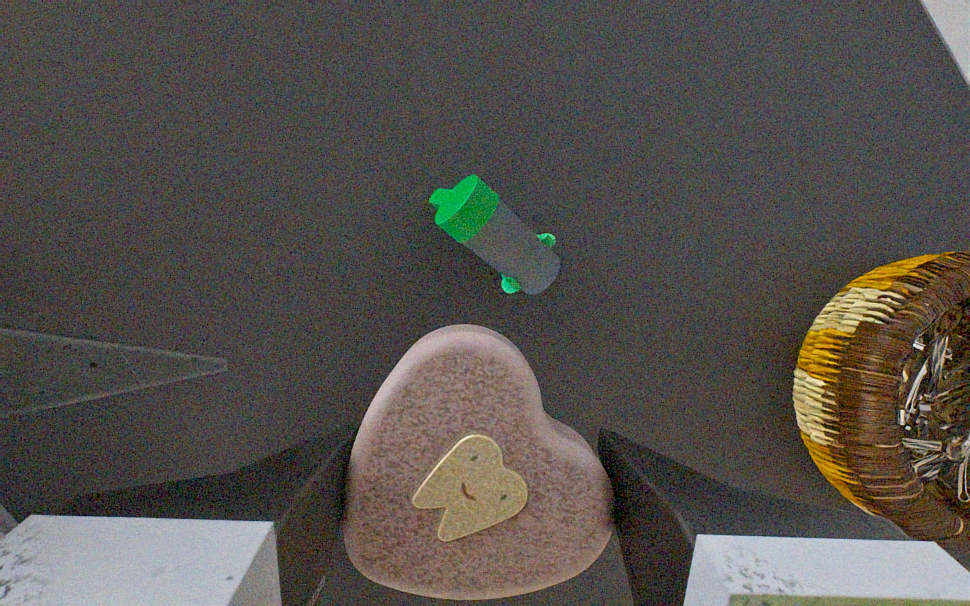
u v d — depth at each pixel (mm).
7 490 342
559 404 378
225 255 348
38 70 330
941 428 389
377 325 361
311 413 360
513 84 362
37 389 87
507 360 117
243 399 354
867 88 390
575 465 118
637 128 373
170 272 345
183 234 344
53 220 335
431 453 118
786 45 381
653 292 381
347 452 126
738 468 396
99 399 344
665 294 382
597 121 369
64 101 332
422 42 354
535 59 362
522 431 118
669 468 111
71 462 345
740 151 382
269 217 349
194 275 346
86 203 337
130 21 334
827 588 71
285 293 353
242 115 344
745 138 382
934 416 398
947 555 78
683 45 373
